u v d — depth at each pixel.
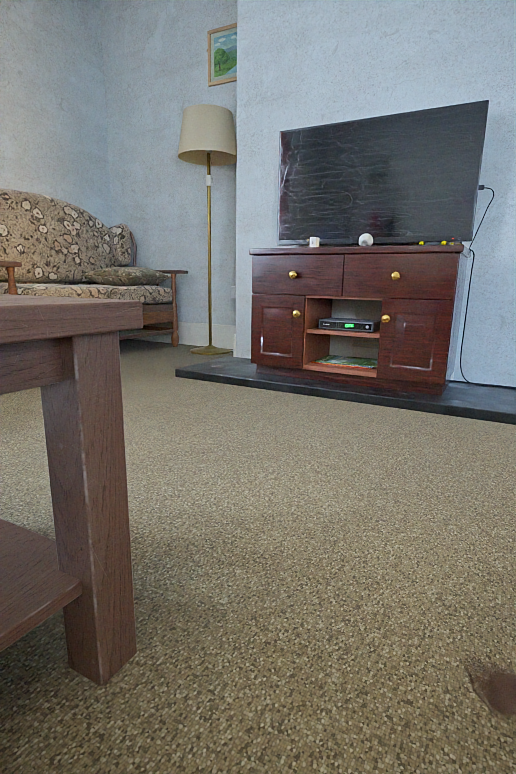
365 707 0.516
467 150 1.802
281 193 2.201
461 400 1.748
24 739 0.472
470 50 1.836
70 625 0.538
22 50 2.769
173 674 0.554
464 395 1.829
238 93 2.335
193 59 2.950
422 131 1.863
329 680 0.550
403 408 1.759
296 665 0.570
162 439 1.372
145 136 3.245
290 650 0.593
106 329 0.443
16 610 0.461
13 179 2.822
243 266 2.524
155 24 3.029
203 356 2.903
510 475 1.159
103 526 0.501
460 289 1.840
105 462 0.491
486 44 1.808
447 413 1.685
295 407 1.754
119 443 0.506
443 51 1.880
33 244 2.764
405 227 1.967
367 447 1.338
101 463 0.486
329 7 2.051
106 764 0.450
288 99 2.221
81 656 0.540
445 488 1.077
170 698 0.522
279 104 2.247
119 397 0.497
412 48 1.930
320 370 2.015
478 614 0.665
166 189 3.251
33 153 2.914
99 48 3.246
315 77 2.140
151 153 3.250
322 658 0.582
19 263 2.111
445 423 1.586
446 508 0.980
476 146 1.785
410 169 1.912
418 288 1.733
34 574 0.517
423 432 1.485
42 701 0.515
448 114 1.808
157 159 3.236
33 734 0.478
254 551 0.810
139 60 3.142
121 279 2.866
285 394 1.955
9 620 0.447
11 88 2.740
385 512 0.958
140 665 0.566
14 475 1.103
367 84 2.041
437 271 1.689
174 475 1.120
